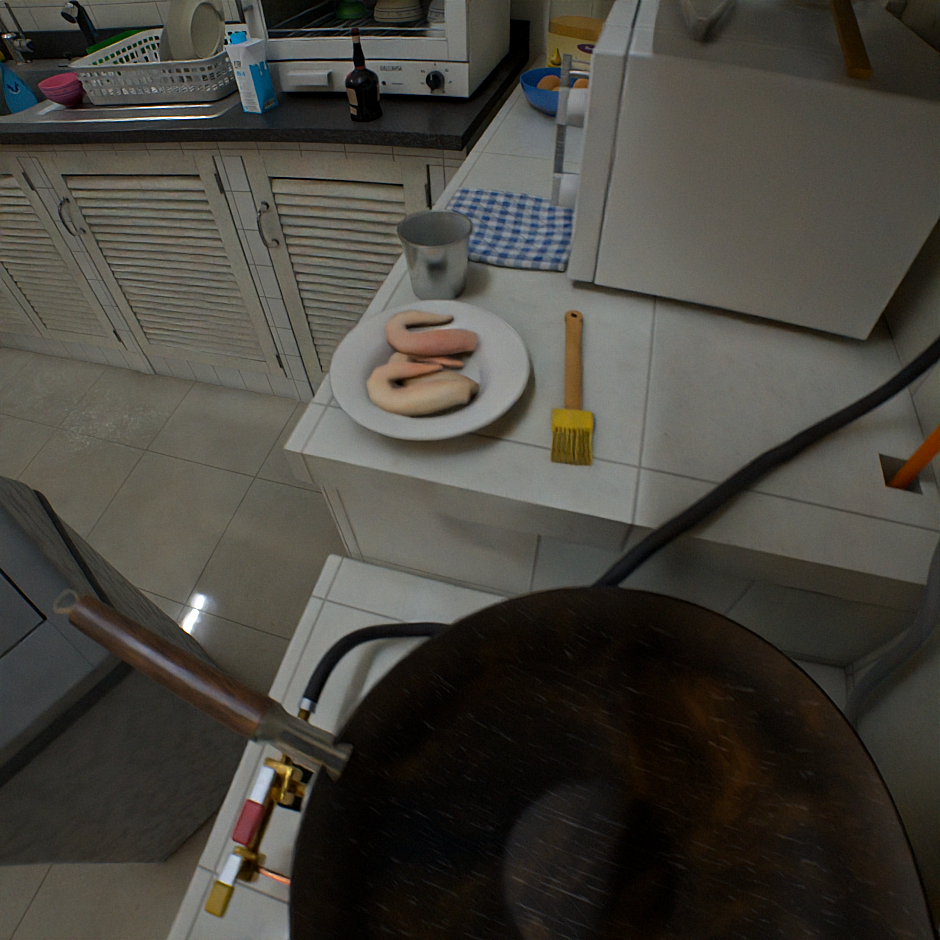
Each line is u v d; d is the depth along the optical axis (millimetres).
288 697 573
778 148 459
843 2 485
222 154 1079
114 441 1637
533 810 386
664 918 338
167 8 1355
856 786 310
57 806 644
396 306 589
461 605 636
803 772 338
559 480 492
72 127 1081
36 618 549
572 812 383
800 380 565
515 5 1193
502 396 514
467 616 378
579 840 372
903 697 464
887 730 475
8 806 574
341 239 1206
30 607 546
